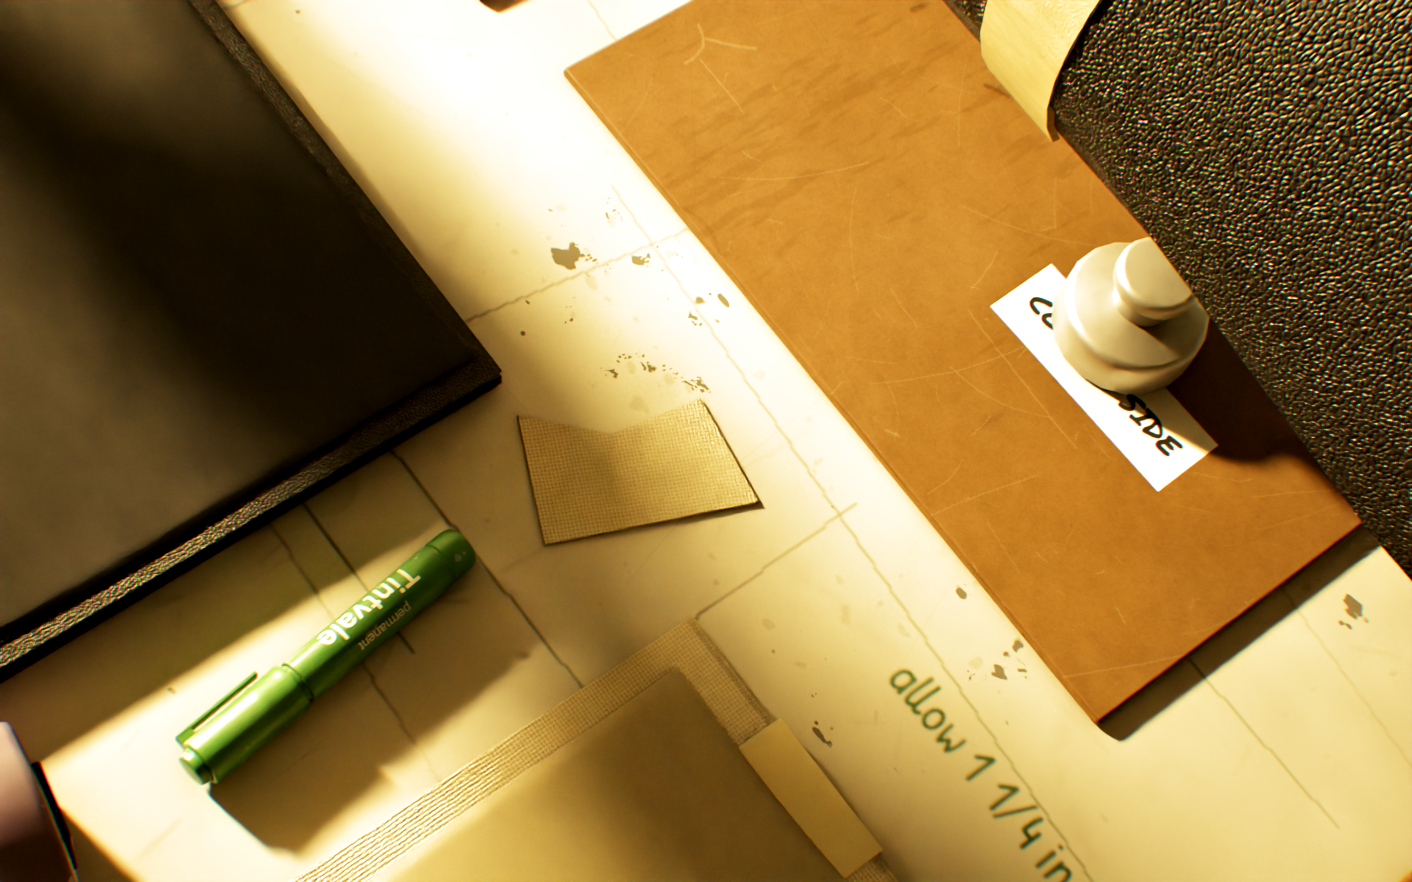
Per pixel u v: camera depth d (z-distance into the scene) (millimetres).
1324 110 490
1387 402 503
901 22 1035
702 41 1012
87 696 853
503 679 883
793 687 901
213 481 878
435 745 867
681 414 940
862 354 962
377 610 867
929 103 1019
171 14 958
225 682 864
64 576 852
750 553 922
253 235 923
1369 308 497
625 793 862
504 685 882
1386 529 526
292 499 891
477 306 946
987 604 930
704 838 860
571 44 1006
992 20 552
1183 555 949
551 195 973
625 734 871
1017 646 925
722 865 857
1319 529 965
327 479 897
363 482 906
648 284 964
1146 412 973
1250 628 946
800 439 946
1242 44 498
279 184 934
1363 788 925
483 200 967
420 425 913
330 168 943
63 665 856
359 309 918
